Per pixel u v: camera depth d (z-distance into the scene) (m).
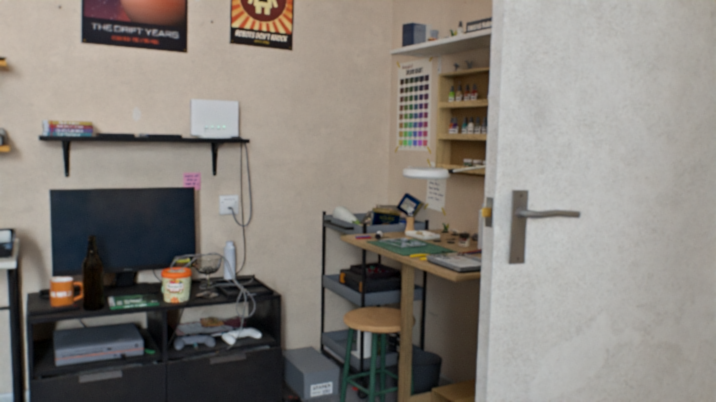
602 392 1.442
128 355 2.347
